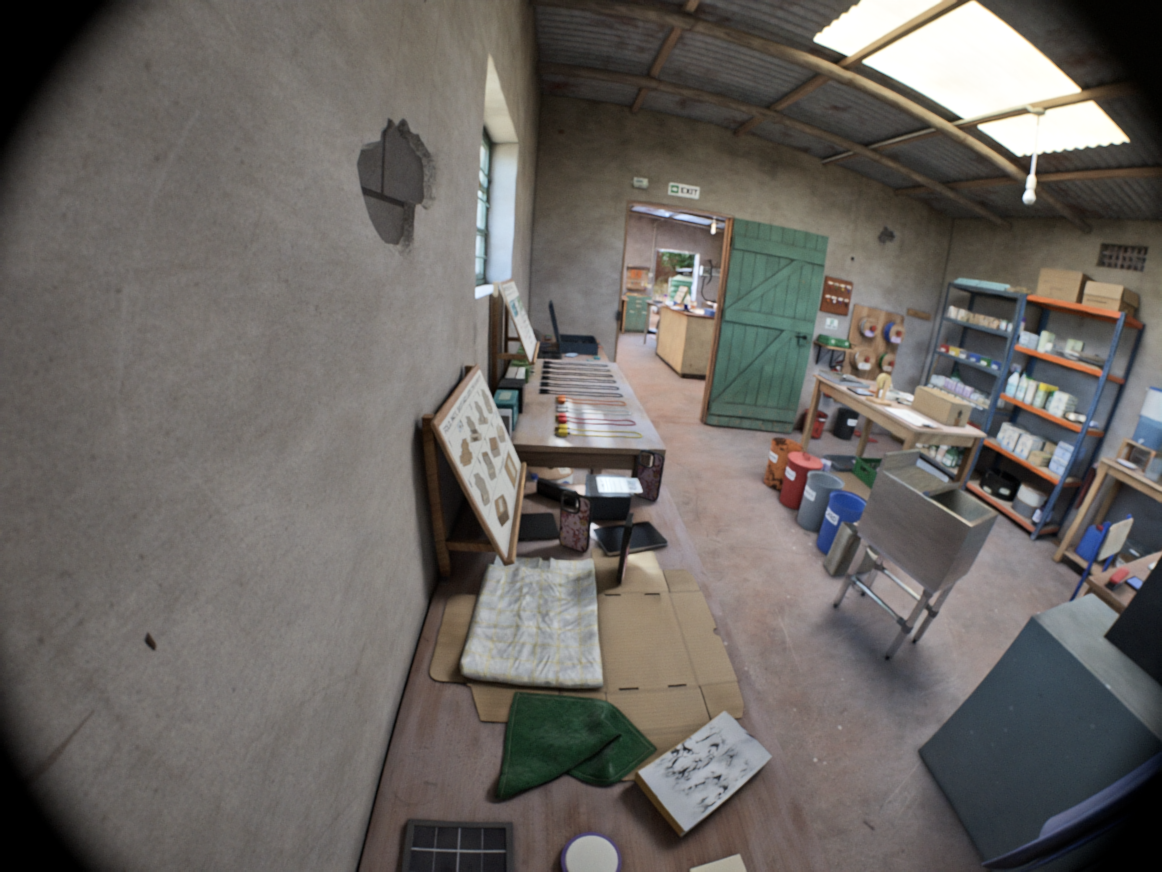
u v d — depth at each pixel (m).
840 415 4.066
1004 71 1.087
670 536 1.053
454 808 0.422
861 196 3.282
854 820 0.897
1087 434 1.950
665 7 1.501
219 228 0.202
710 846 0.391
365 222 0.423
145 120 0.122
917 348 3.983
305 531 0.348
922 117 1.664
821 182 3.230
